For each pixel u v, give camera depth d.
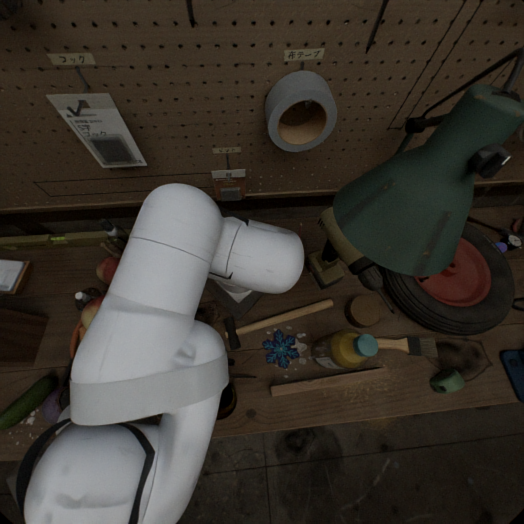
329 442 1.312
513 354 0.695
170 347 0.201
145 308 0.195
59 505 0.160
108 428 0.201
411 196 0.240
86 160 0.509
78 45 0.333
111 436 0.194
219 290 0.735
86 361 0.185
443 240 0.252
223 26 0.329
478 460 1.304
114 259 0.706
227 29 0.332
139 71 0.369
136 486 0.185
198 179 0.594
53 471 0.168
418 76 0.450
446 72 0.413
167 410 0.191
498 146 0.199
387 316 0.739
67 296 0.728
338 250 0.573
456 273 0.715
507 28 0.359
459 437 1.342
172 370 0.197
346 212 0.288
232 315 0.725
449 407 0.651
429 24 0.349
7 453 0.580
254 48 0.356
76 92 0.387
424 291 0.692
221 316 0.723
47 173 0.531
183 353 0.205
